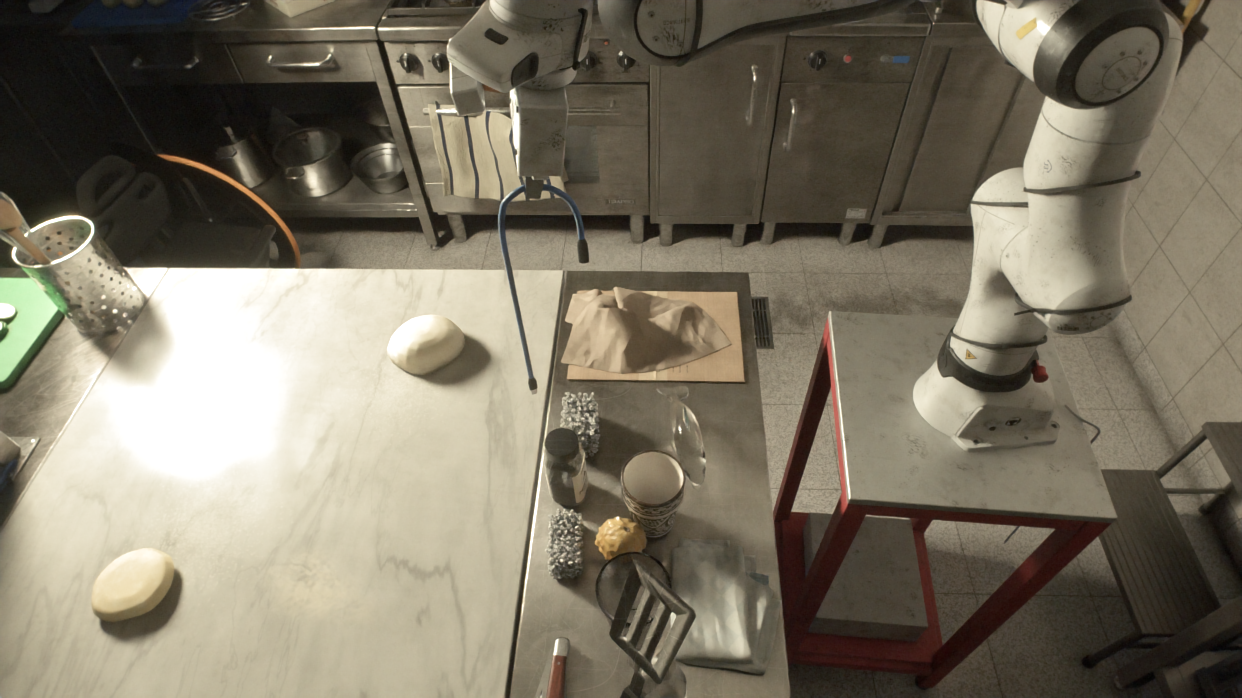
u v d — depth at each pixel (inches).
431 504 41.56
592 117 89.93
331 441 44.60
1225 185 75.93
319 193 105.33
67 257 46.25
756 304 101.61
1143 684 64.10
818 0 20.59
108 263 49.15
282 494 42.25
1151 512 68.61
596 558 39.15
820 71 84.13
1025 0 24.63
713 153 93.40
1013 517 41.07
